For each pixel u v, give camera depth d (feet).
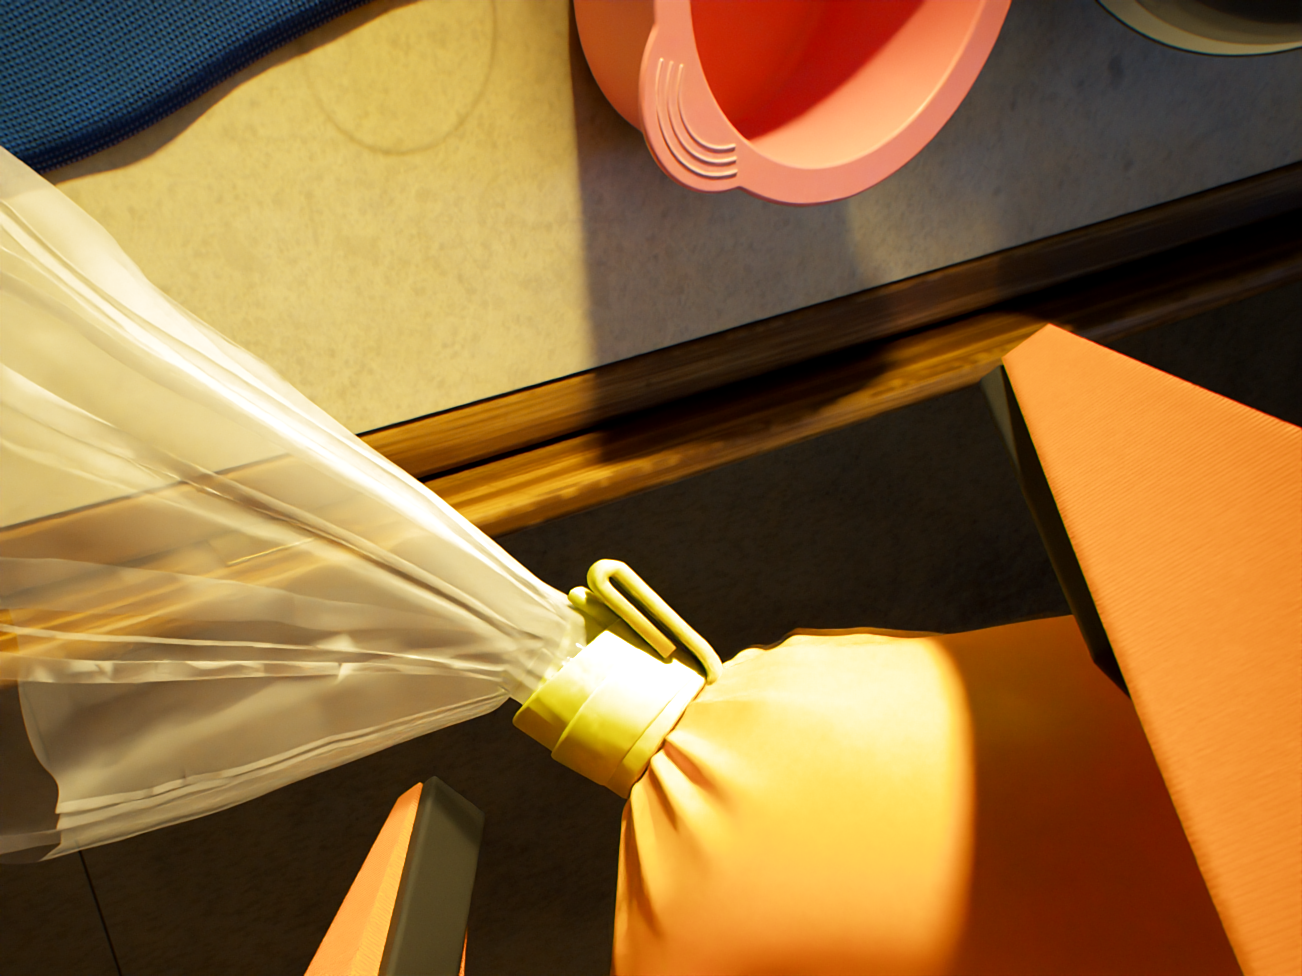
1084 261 1.676
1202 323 5.493
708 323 1.466
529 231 1.322
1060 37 1.507
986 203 1.565
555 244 1.341
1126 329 1.596
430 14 1.190
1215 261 1.703
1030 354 0.270
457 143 1.251
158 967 4.589
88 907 4.353
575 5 1.224
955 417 5.120
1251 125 1.695
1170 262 1.728
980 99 1.496
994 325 1.606
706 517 4.792
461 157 1.259
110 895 4.370
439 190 1.263
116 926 4.435
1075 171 1.603
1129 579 0.193
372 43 1.179
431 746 4.695
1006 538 5.559
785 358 1.536
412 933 0.340
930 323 1.615
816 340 1.544
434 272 1.296
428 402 1.354
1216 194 1.725
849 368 1.543
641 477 1.375
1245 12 1.333
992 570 5.611
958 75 1.208
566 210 1.330
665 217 1.384
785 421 1.432
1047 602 5.864
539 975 5.487
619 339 1.424
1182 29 1.327
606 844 5.322
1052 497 0.236
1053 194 1.604
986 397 0.276
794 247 1.472
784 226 1.454
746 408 1.472
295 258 1.230
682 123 1.106
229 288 1.215
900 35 1.256
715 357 1.491
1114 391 0.234
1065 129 1.568
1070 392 0.246
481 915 5.183
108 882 4.344
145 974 4.577
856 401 1.462
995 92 1.501
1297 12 1.319
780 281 1.484
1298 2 1.338
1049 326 0.272
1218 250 1.742
